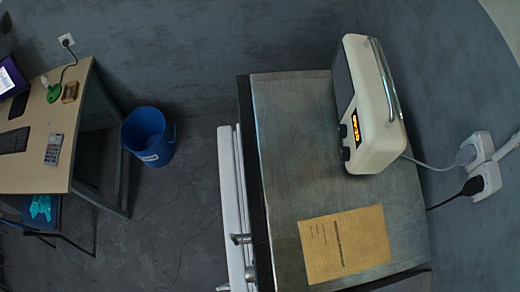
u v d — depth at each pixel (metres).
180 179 1.753
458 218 0.580
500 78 0.368
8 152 0.980
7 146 0.984
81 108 1.111
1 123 1.064
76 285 1.433
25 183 0.938
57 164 0.981
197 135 1.867
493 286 0.351
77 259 1.510
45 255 1.484
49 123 1.054
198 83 1.600
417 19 0.661
